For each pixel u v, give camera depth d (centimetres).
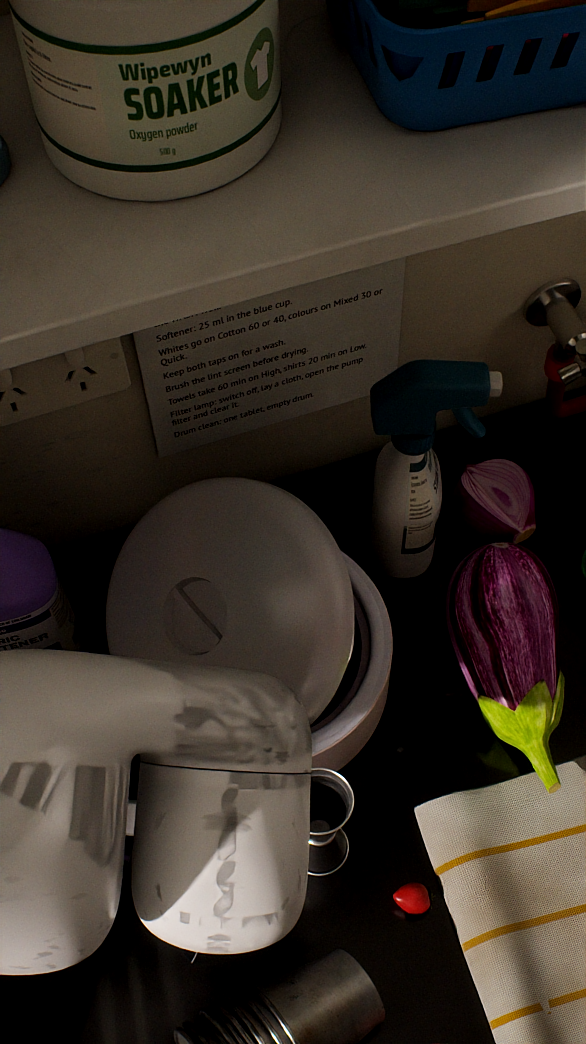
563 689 89.2
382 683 85.0
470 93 50.2
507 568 87.6
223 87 46.0
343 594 75.1
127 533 102.2
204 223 49.5
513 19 46.7
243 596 75.5
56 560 100.9
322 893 85.4
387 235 49.1
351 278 85.7
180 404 91.1
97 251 48.8
